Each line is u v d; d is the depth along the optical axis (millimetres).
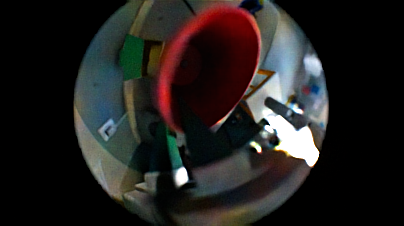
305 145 1095
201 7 132
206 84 121
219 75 106
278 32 574
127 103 272
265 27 152
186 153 645
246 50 52
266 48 210
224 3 116
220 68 99
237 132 1451
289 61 863
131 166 324
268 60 935
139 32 152
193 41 74
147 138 499
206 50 89
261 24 148
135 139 435
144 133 463
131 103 306
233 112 1310
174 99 72
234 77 90
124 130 291
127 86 239
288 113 255
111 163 158
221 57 85
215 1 113
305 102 1028
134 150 424
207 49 86
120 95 221
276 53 832
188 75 118
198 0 111
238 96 94
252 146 768
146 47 167
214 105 103
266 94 412
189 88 123
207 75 120
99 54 63
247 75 76
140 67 185
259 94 410
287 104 1489
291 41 580
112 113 190
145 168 377
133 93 293
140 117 378
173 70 96
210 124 84
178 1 107
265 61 952
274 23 125
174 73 100
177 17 150
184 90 115
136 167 342
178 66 96
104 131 143
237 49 58
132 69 157
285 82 1163
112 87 164
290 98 1407
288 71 1000
